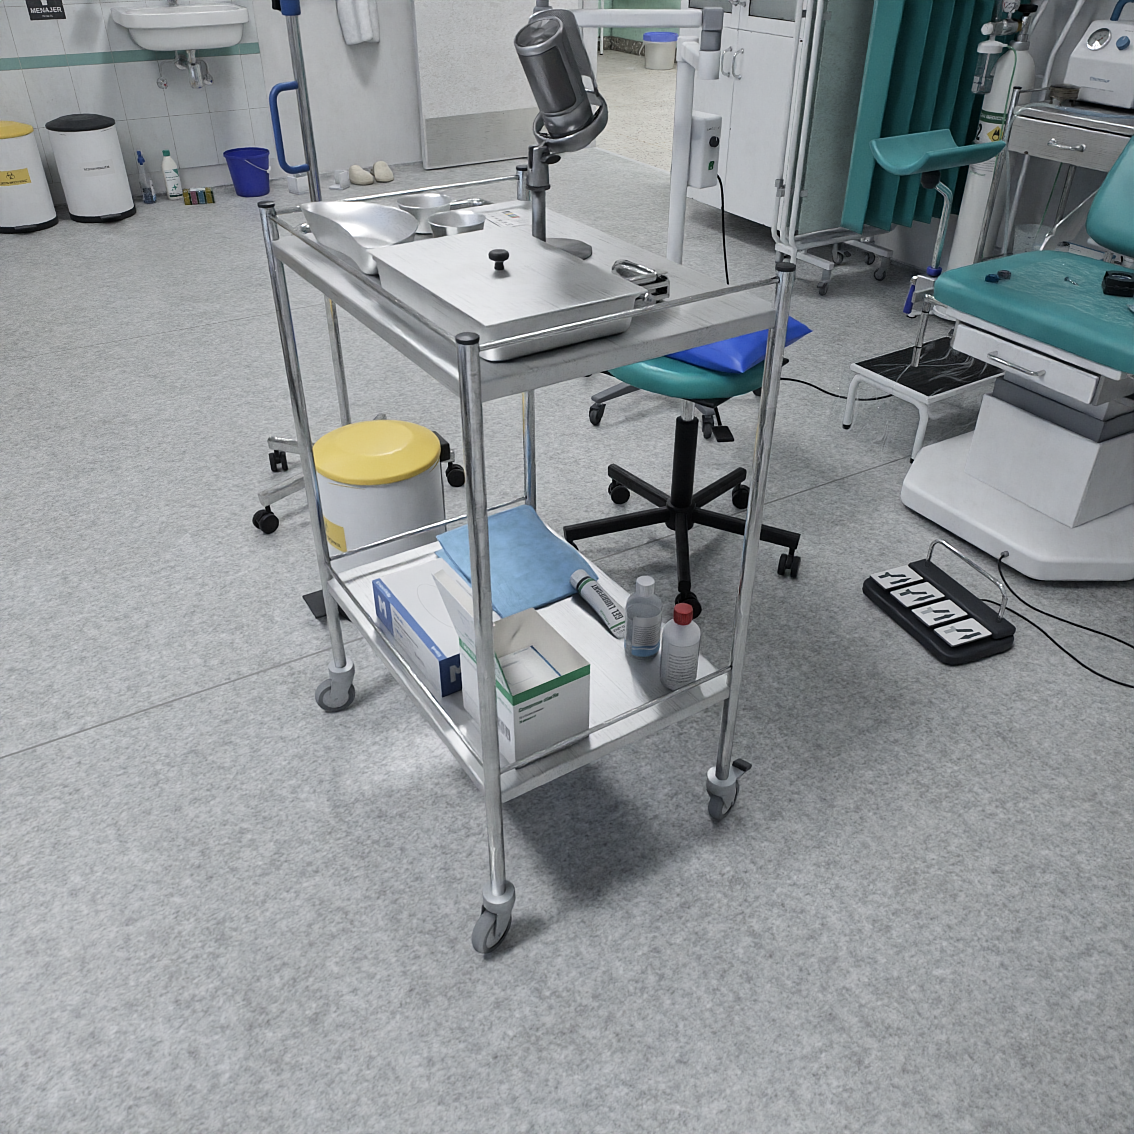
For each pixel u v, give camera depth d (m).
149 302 3.763
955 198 3.639
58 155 4.531
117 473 2.650
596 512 2.484
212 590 2.205
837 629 2.088
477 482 1.033
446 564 1.630
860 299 3.794
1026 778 1.736
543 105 1.227
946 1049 1.329
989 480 2.413
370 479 1.888
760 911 1.509
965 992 1.398
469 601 1.237
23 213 4.496
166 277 4.009
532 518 1.801
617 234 4.520
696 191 4.527
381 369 3.232
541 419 2.924
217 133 5.081
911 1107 1.265
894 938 1.470
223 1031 1.349
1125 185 2.353
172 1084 1.289
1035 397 2.253
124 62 4.729
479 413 0.993
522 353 1.032
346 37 5.129
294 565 2.287
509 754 1.342
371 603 1.658
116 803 1.688
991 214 3.148
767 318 1.158
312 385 3.127
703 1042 1.336
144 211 4.845
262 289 3.887
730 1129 1.242
